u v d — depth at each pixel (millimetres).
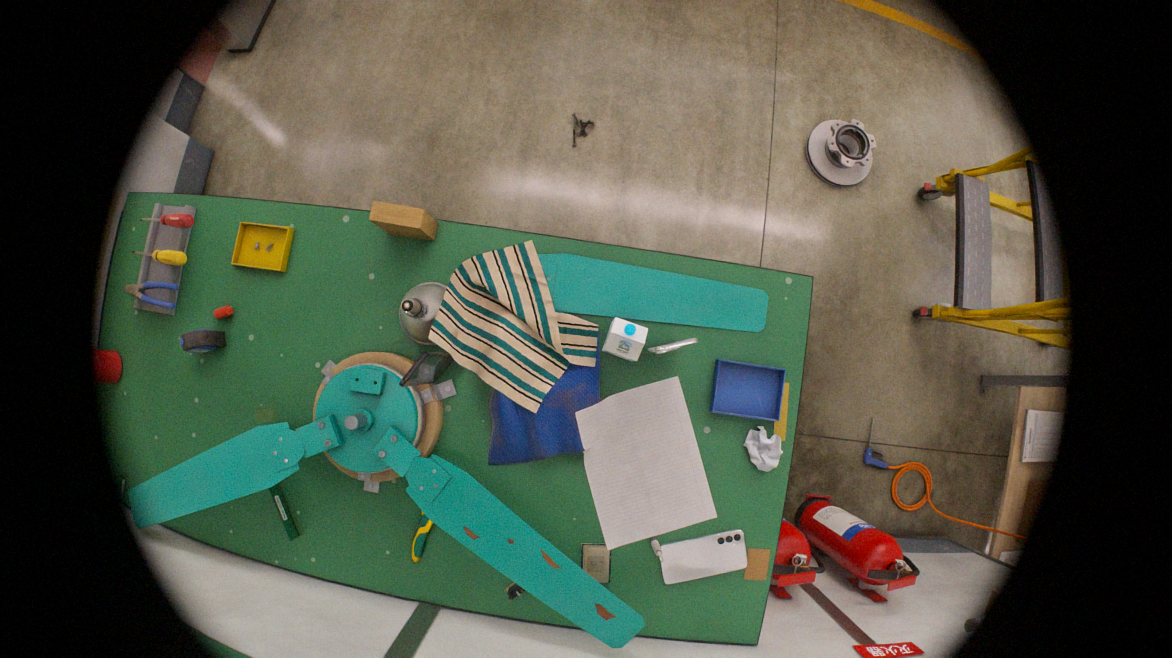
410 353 801
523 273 802
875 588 1067
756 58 1681
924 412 1597
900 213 1645
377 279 809
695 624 773
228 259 810
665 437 794
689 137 1656
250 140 1648
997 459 1586
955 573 1169
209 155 1617
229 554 772
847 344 1611
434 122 1654
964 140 1671
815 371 1604
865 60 1688
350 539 779
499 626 748
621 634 689
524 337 791
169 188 1445
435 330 741
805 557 943
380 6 1688
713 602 776
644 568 780
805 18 1697
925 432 1592
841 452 1586
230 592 653
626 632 688
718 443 795
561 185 1641
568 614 696
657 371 802
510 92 1663
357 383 713
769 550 781
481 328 800
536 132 1653
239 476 697
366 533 780
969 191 1398
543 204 1636
